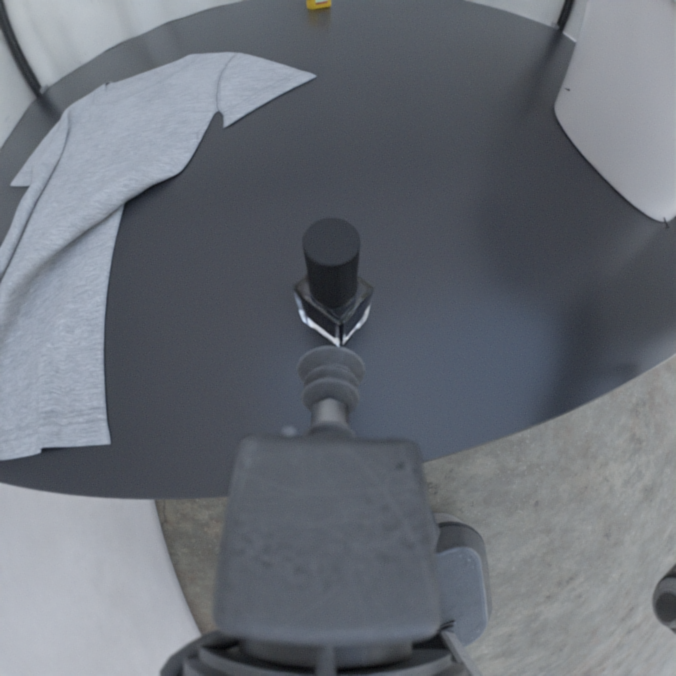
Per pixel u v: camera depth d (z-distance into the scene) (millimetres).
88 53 364
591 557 770
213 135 242
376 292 196
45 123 300
